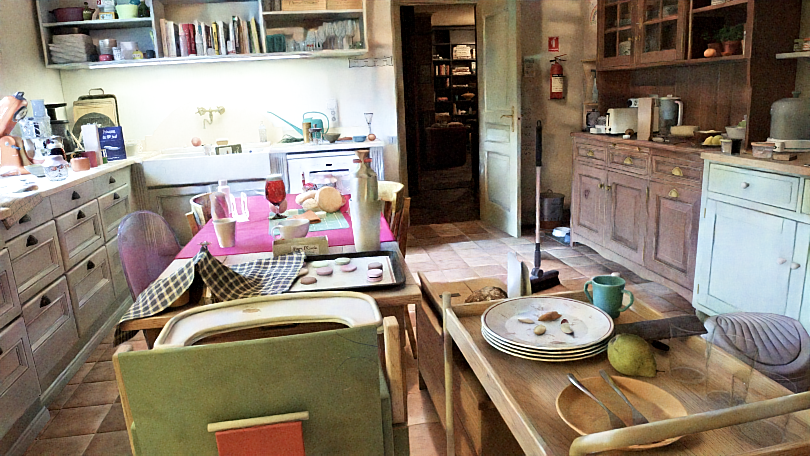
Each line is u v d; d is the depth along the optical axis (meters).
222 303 1.209
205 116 4.298
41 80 3.758
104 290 3.010
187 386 0.739
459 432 1.646
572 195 4.171
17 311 2.007
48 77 3.870
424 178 8.088
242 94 4.340
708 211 2.611
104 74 4.118
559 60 4.749
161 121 4.273
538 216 3.267
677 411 0.782
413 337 2.552
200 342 1.373
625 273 3.605
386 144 4.642
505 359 1.002
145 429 0.758
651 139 3.185
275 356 0.746
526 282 1.659
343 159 3.993
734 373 0.893
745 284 2.419
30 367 2.058
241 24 3.974
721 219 2.538
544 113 4.834
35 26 3.709
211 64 4.246
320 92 4.447
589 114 3.980
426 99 9.599
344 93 4.483
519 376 0.939
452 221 5.323
